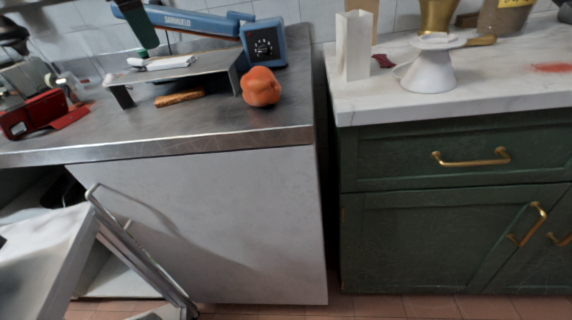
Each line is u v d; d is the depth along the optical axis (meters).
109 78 0.680
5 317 0.402
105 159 0.498
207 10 0.788
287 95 0.523
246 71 0.698
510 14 0.565
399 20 0.770
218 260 0.747
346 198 0.599
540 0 0.713
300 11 0.772
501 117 0.435
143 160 0.496
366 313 0.965
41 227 0.560
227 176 0.510
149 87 0.716
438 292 0.891
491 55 0.529
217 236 0.661
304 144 0.448
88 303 1.168
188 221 0.624
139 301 1.139
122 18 0.620
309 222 0.592
